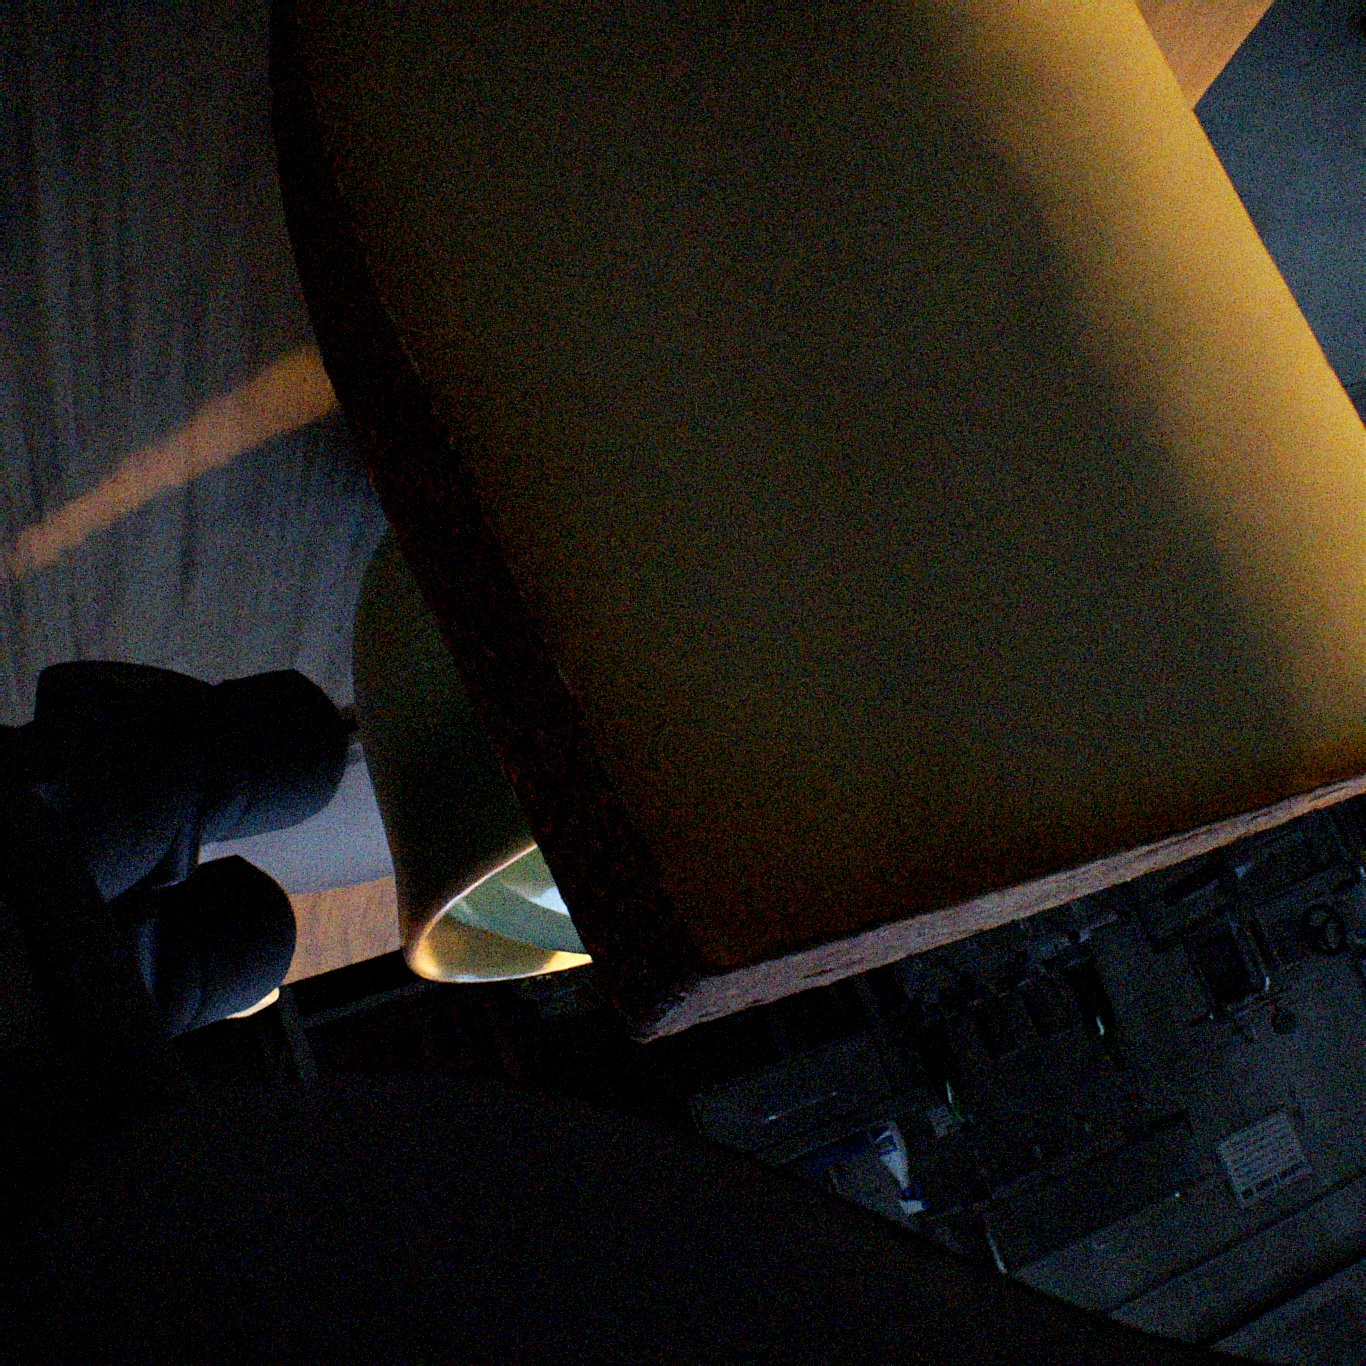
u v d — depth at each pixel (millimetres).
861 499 134
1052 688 134
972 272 152
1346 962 5328
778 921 116
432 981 3768
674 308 135
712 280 138
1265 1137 4990
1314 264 2510
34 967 61
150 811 99
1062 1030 4679
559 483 124
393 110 134
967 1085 4632
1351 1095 5141
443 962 270
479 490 122
